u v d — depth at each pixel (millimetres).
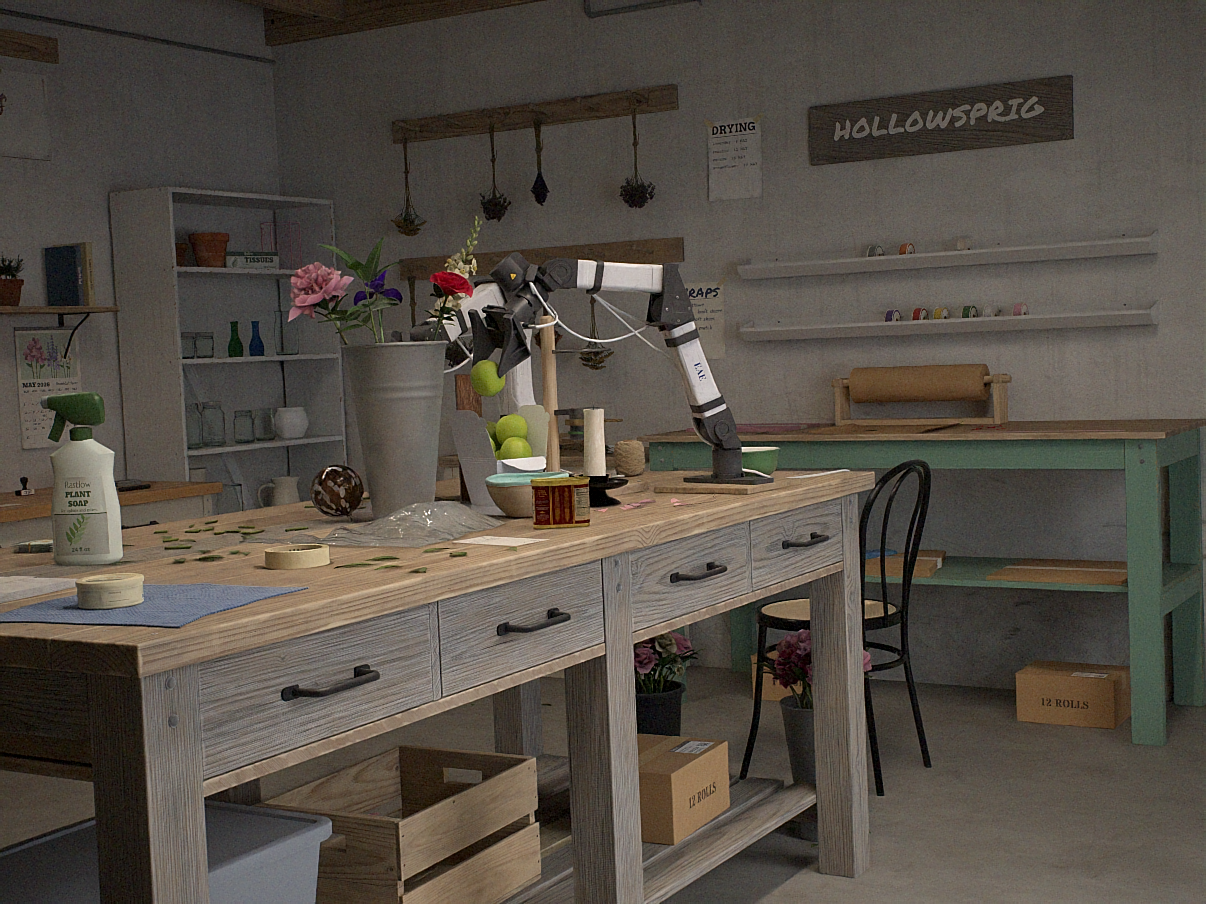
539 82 6329
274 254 6627
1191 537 5184
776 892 3629
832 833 3719
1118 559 5347
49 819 4474
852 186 5712
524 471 3259
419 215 6668
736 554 3200
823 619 3689
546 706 5588
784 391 5903
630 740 2842
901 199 5626
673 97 6017
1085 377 5356
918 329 5533
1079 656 5437
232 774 2020
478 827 3027
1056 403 5410
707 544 3096
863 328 5620
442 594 2330
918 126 5555
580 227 6285
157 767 1911
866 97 5662
